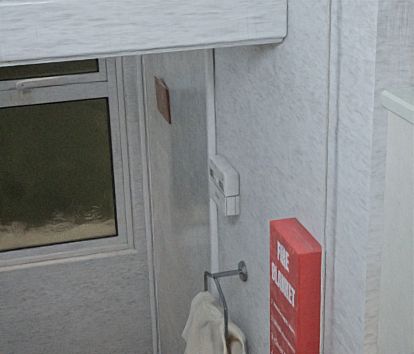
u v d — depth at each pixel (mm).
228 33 1297
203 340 1765
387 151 1084
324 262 1226
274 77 1415
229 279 1871
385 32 1032
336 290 1258
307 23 1243
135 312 2931
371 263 1141
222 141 1789
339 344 1273
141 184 2777
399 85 1062
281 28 1317
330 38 1112
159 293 2807
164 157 2441
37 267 2777
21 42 1219
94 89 2663
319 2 1190
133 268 2871
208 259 2054
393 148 1067
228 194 1696
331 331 1299
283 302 1362
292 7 1295
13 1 1200
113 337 2941
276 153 1452
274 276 1392
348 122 1142
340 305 1250
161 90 2311
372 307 1167
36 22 1215
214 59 1772
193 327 1799
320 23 1196
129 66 2633
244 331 1799
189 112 2064
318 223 1297
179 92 2146
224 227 1859
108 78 2663
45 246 2805
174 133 2266
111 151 2755
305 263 1275
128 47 1263
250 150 1599
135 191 2780
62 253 2808
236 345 1740
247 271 1720
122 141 2732
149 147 2661
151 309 2899
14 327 2828
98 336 2924
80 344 2917
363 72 1078
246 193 1660
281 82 1384
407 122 1022
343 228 1204
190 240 2231
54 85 2635
